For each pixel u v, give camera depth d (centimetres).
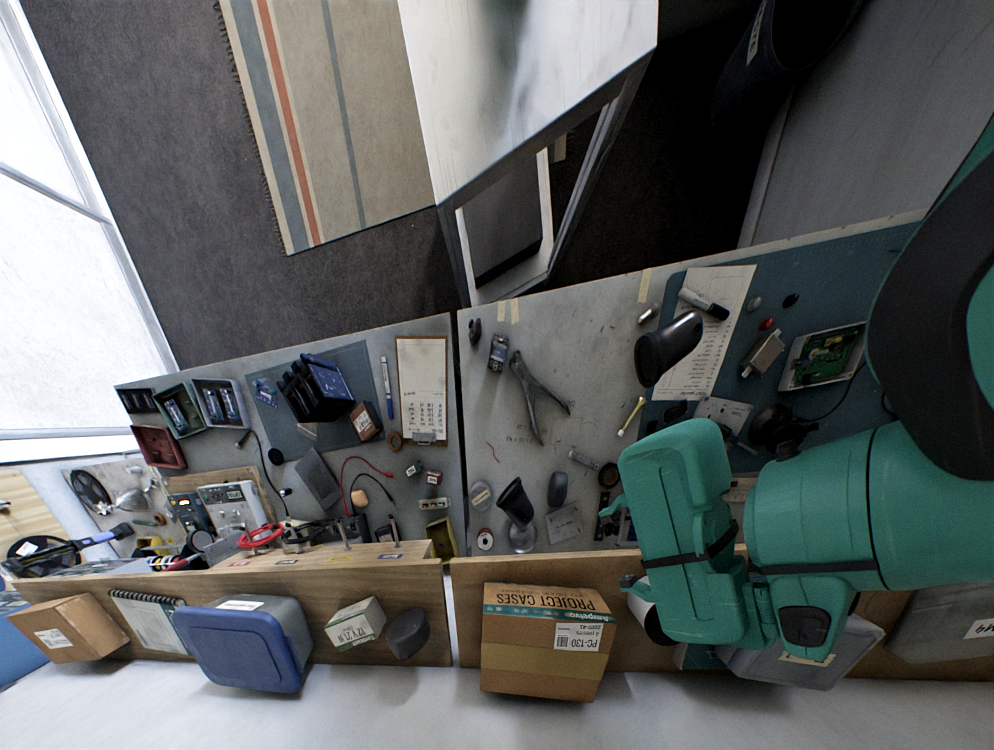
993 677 39.5
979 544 11.8
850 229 49.1
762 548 18.0
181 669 64.4
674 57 91.8
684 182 103.0
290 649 47.0
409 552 51.6
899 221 48.0
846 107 75.2
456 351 136.3
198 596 56.2
